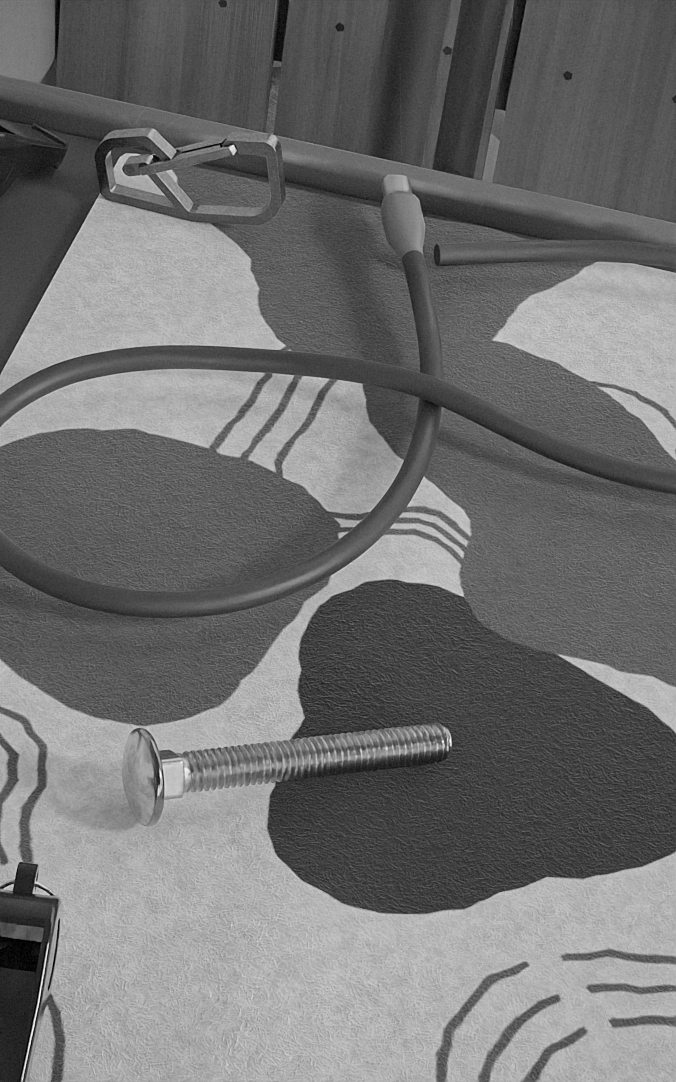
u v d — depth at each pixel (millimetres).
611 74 1537
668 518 650
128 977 510
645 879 550
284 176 760
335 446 655
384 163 759
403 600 610
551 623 612
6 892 496
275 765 547
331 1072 498
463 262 716
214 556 615
